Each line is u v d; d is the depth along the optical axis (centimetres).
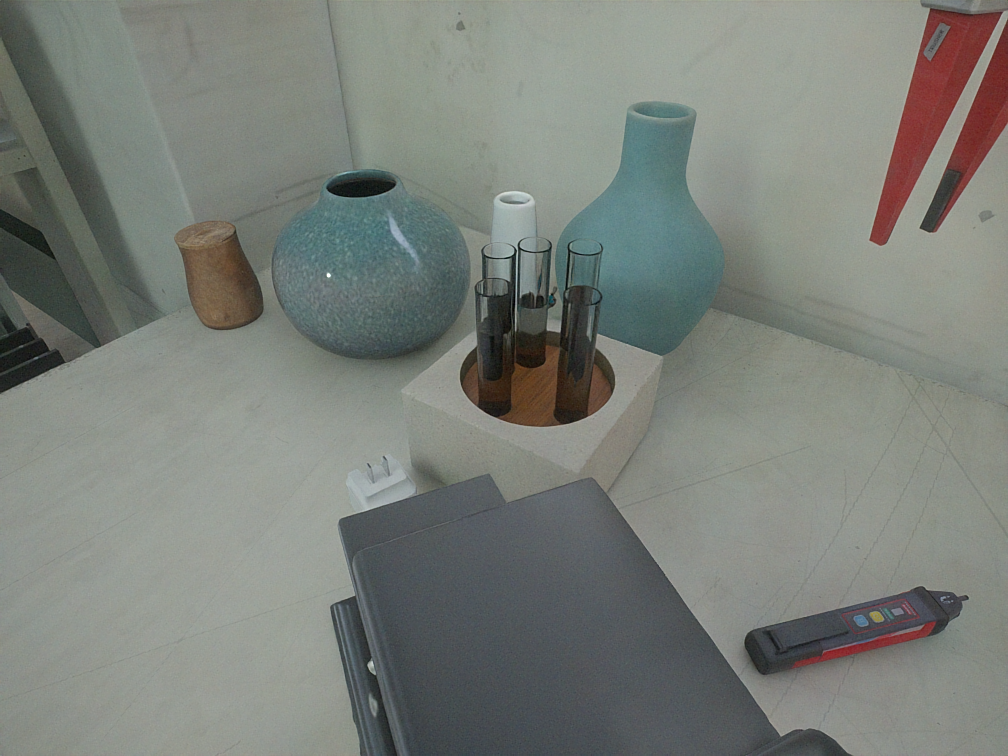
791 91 58.6
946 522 46.2
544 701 15.5
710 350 63.4
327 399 56.9
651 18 62.6
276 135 87.4
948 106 25.7
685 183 54.7
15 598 40.6
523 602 17.7
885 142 56.3
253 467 50.1
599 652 16.6
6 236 243.1
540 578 18.3
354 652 36.0
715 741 14.9
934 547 44.4
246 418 54.7
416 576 18.2
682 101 65.0
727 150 64.9
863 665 37.5
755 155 63.5
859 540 44.8
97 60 74.3
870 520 46.3
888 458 51.4
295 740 34.0
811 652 36.2
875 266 62.3
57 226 115.4
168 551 43.6
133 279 106.2
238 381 58.9
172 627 39.1
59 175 88.4
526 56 72.9
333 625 39.3
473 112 81.7
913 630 37.5
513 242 56.7
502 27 72.8
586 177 76.7
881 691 36.3
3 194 223.3
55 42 78.2
